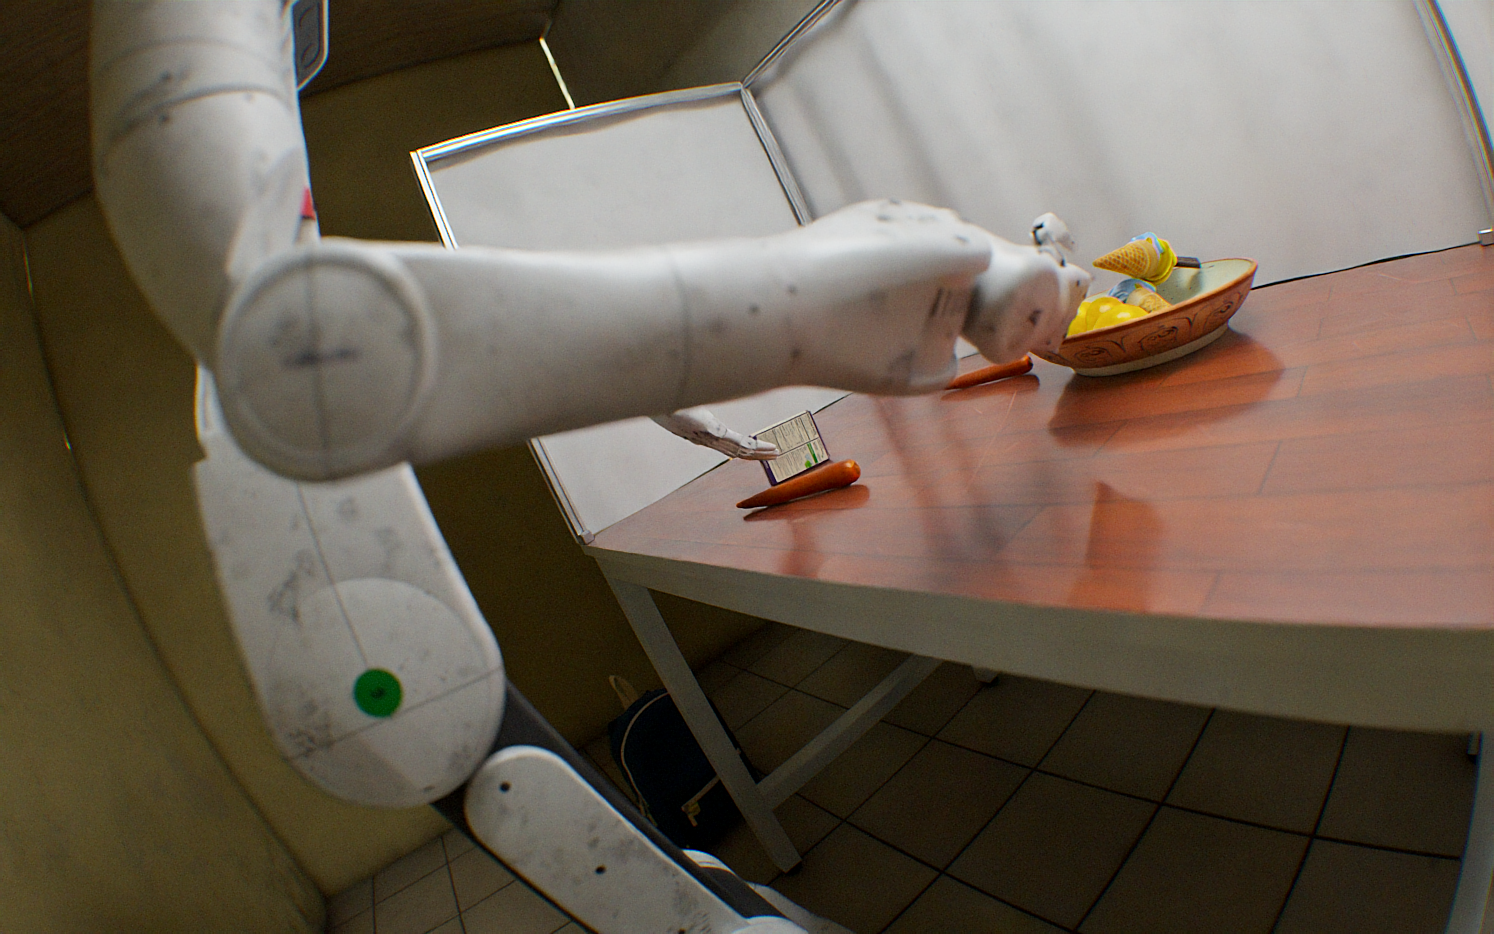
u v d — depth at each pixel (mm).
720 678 2204
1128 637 277
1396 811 577
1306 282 622
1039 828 1015
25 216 1066
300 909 1320
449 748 334
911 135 1059
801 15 1253
